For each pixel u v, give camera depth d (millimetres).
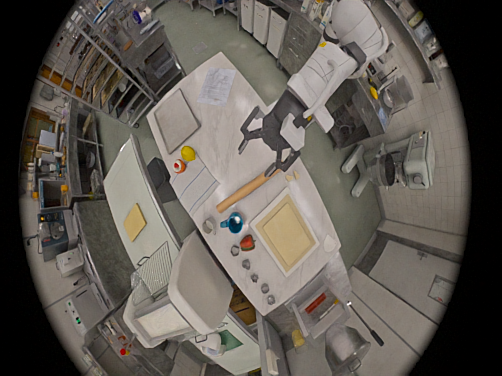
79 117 1106
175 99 642
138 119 1508
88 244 712
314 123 1501
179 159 584
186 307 339
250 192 629
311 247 609
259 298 614
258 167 632
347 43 97
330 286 546
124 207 597
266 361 361
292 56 1145
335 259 667
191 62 1529
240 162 633
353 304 976
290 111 168
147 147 1495
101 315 490
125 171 603
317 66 123
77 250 617
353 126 1359
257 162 633
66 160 641
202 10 1576
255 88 1512
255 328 1378
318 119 131
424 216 559
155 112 633
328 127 134
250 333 590
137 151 617
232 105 641
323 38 261
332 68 114
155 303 404
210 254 781
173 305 359
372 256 1282
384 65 496
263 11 962
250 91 643
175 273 406
